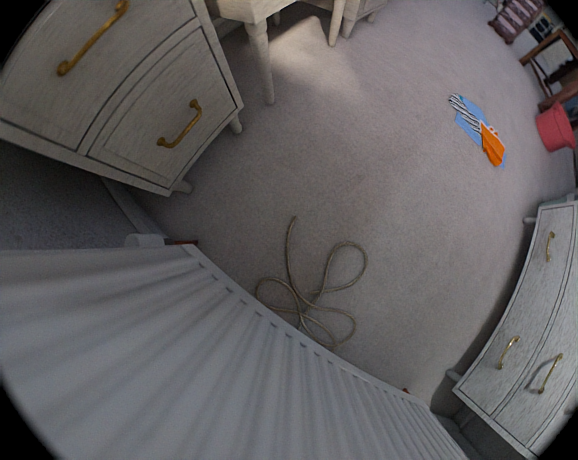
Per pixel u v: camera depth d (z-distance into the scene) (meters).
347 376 0.321
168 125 0.284
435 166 0.544
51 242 0.161
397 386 0.505
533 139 0.561
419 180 0.541
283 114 0.550
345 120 0.549
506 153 0.551
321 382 0.259
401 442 0.162
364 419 0.201
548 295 0.262
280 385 0.200
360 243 0.531
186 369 0.136
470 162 0.546
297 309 0.506
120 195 0.467
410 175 0.541
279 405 0.165
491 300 0.519
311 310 0.521
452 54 0.578
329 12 0.583
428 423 0.245
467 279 0.524
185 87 0.254
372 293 0.524
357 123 0.549
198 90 0.283
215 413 0.111
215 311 0.252
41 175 0.191
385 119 0.551
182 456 0.057
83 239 0.241
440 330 0.516
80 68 0.086
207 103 0.327
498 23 0.521
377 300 0.522
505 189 0.542
